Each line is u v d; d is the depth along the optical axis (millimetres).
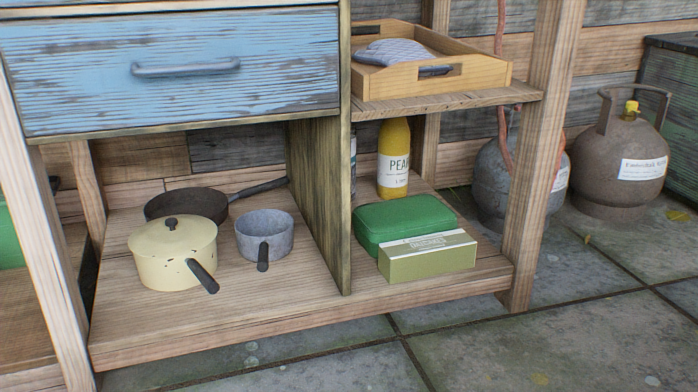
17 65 719
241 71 801
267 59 804
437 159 1628
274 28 788
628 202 1487
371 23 1296
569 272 1328
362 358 1077
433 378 1029
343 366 1058
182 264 1046
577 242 1447
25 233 820
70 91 751
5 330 1021
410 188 1474
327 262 1136
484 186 1446
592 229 1506
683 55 1523
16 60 717
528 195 1064
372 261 1162
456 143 1622
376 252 1154
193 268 982
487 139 1646
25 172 781
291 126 1306
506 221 1152
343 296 1050
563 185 1412
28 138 769
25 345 984
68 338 918
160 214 1355
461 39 1477
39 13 705
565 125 1703
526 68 1572
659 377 1027
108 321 1004
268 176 1499
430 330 1150
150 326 989
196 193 1412
